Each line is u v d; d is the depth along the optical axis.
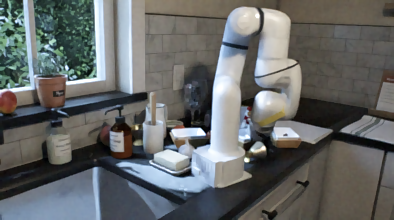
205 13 1.559
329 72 1.987
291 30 2.091
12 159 0.962
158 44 1.346
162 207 0.903
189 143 1.161
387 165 1.321
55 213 0.975
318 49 2.004
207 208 0.786
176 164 0.948
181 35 1.445
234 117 0.892
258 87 2.105
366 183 1.389
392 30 1.729
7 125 0.912
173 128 1.304
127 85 1.293
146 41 1.293
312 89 2.075
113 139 1.040
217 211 0.774
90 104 1.118
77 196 1.028
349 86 1.927
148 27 1.287
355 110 1.813
